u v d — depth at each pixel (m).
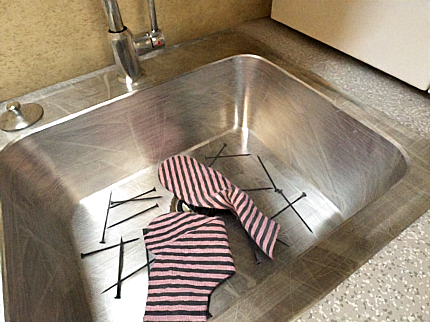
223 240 0.420
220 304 0.374
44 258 0.331
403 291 0.219
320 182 0.476
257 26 0.581
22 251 0.292
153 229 0.451
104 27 0.452
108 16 0.376
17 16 0.381
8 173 0.357
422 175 0.292
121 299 0.385
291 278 0.229
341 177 0.428
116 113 0.437
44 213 0.403
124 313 0.372
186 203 0.485
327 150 0.432
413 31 0.354
